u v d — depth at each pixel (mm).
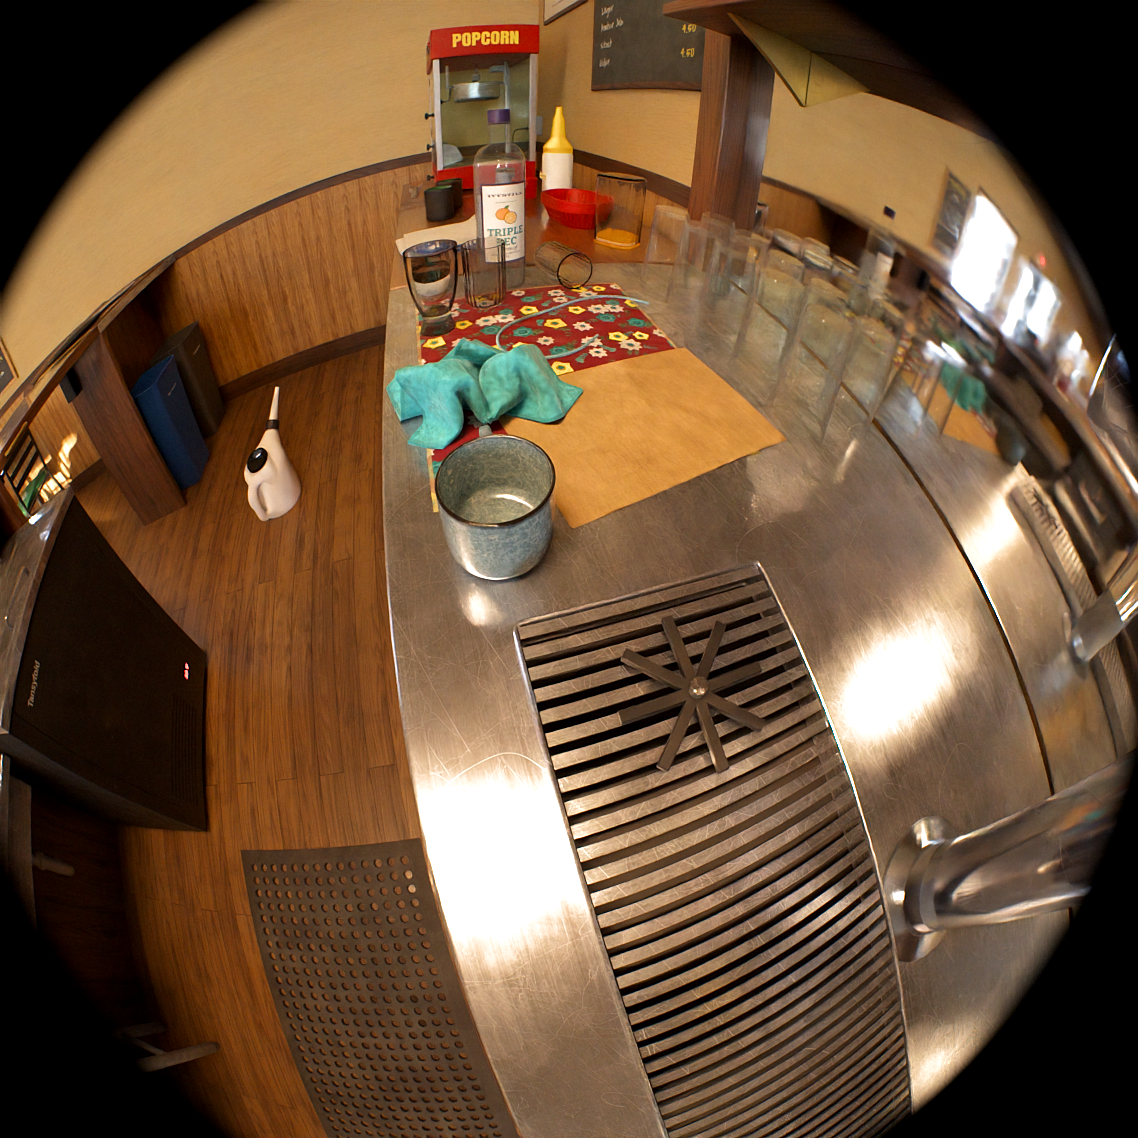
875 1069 116
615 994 182
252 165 1110
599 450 438
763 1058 143
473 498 392
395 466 428
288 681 1257
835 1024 158
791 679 290
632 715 267
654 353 546
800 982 188
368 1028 706
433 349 547
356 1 565
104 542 725
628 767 261
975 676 307
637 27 507
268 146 1070
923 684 308
